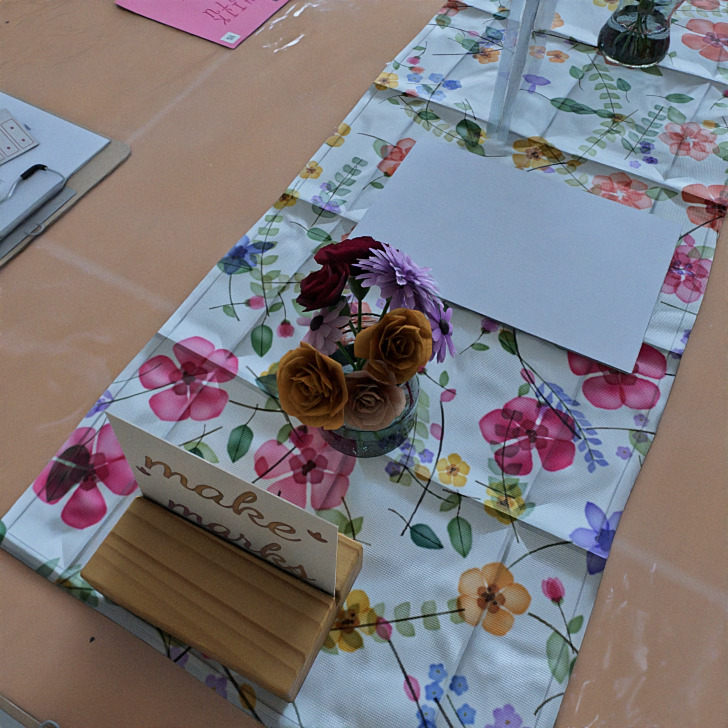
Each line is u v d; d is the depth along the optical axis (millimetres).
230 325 524
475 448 471
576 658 399
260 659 357
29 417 479
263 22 746
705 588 423
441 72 702
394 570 424
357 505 447
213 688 386
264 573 382
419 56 716
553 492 454
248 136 645
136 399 487
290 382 368
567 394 495
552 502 450
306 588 378
